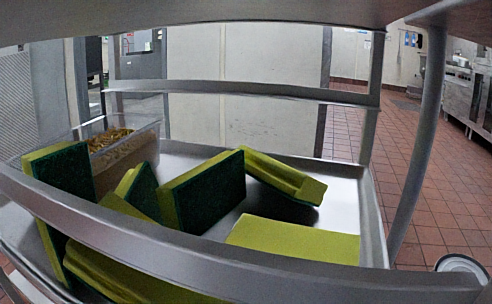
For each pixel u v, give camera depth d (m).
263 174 0.415
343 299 0.087
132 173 0.349
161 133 2.472
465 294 0.071
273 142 1.626
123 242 0.112
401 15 0.230
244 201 0.446
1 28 0.168
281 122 1.567
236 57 1.502
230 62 1.523
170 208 0.321
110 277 0.166
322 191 0.412
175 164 0.571
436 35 0.361
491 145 2.514
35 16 0.176
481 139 2.727
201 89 0.580
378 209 0.379
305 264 0.123
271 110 1.558
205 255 0.099
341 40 6.124
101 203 0.202
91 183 0.276
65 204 0.121
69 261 0.167
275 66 1.458
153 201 0.354
